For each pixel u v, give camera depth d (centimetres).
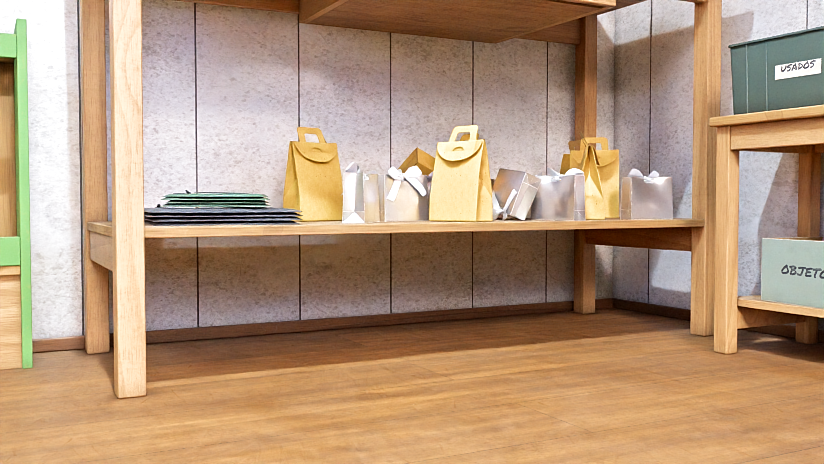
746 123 166.3
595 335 197.4
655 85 232.0
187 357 169.8
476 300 226.7
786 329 194.1
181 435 113.3
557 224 174.5
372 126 210.4
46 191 175.5
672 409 127.4
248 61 194.9
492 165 227.7
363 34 208.4
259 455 104.4
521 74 231.2
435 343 186.4
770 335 197.3
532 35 225.8
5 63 170.0
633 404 130.5
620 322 218.5
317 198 174.6
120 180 133.0
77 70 177.6
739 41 206.1
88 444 109.1
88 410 126.9
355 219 159.8
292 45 199.8
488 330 205.1
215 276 193.0
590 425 118.3
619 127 245.4
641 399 133.8
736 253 173.2
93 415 123.9
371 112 210.2
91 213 172.8
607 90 245.8
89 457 103.6
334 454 104.8
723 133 172.3
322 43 203.4
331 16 187.7
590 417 122.7
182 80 187.9
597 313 236.0
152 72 184.8
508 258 231.2
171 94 186.9
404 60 214.0
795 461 101.9
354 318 208.5
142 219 134.8
